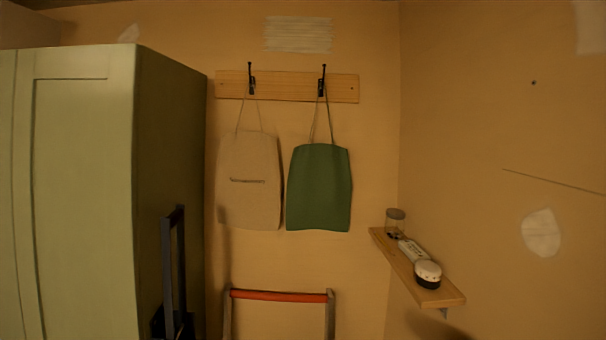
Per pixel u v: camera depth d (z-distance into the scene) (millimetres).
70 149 424
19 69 427
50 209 423
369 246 805
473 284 412
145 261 443
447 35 549
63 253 419
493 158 398
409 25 748
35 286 412
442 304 426
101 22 872
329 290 785
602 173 211
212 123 840
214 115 841
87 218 419
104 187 419
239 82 821
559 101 274
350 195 758
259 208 769
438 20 585
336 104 825
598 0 214
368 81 823
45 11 887
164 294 446
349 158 817
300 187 760
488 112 416
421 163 661
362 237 807
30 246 415
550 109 288
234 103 839
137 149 430
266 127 832
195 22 854
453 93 527
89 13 876
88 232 418
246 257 821
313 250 812
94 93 425
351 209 812
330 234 812
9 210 419
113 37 867
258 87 818
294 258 814
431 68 624
